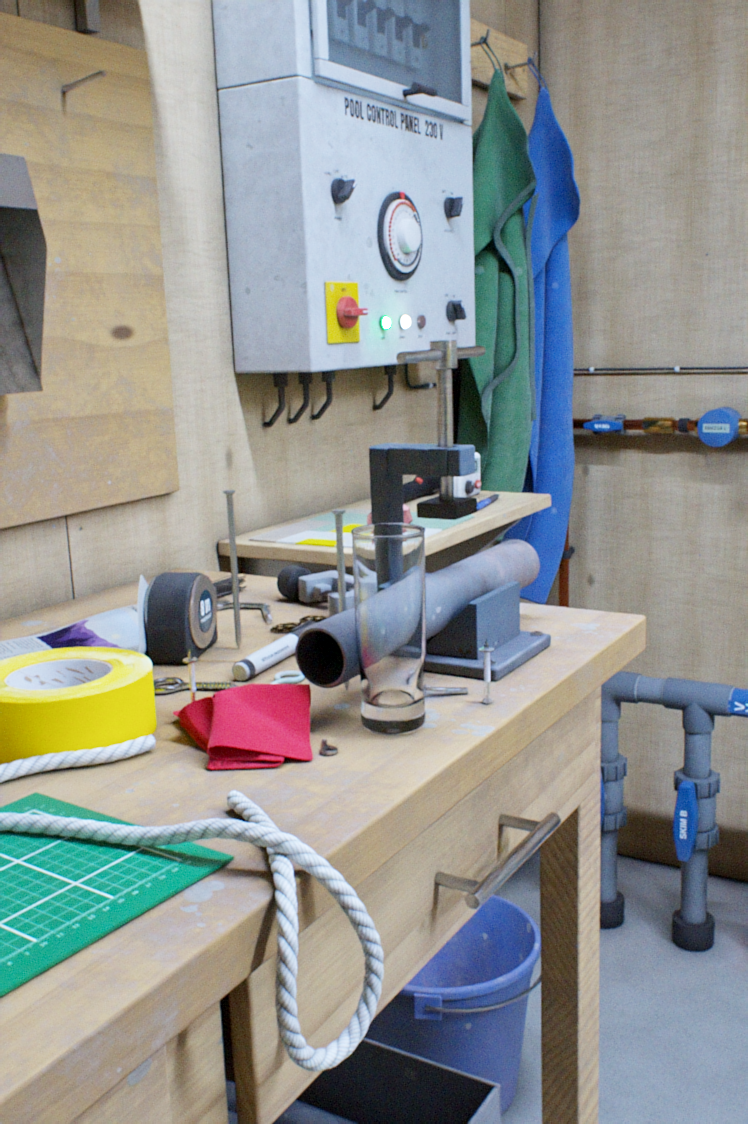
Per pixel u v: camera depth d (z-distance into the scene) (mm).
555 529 2235
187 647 1013
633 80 2198
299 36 1371
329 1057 609
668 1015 1959
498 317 1979
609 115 2235
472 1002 1615
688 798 2044
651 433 2318
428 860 805
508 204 1941
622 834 2532
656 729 2440
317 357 1457
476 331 1946
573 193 2073
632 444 2343
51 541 1263
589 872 1166
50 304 1216
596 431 2316
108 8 1275
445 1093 1276
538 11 2274
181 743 826
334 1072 1358
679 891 2379
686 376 2258
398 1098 1313
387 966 764
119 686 807
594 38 2221
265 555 1473
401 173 1603
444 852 826
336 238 1474
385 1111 1328
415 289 1663
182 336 1424
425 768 764
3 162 1062
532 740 899
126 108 1291
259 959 594
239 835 624
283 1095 664
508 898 2375
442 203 1714
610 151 2248
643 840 2508
